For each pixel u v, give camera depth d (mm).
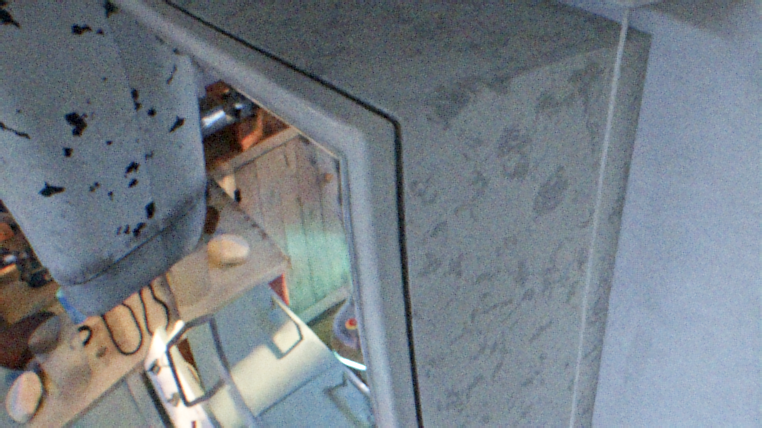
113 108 524
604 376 449
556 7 302
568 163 306
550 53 264
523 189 293
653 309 389
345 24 276
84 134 514
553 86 266
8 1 422
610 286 399
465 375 341
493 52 260
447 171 252
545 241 328
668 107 310
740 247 330
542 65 256
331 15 285
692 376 399
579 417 465
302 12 290
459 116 239
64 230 553
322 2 299
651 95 311
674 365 403
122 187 589
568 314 382
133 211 622
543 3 304
